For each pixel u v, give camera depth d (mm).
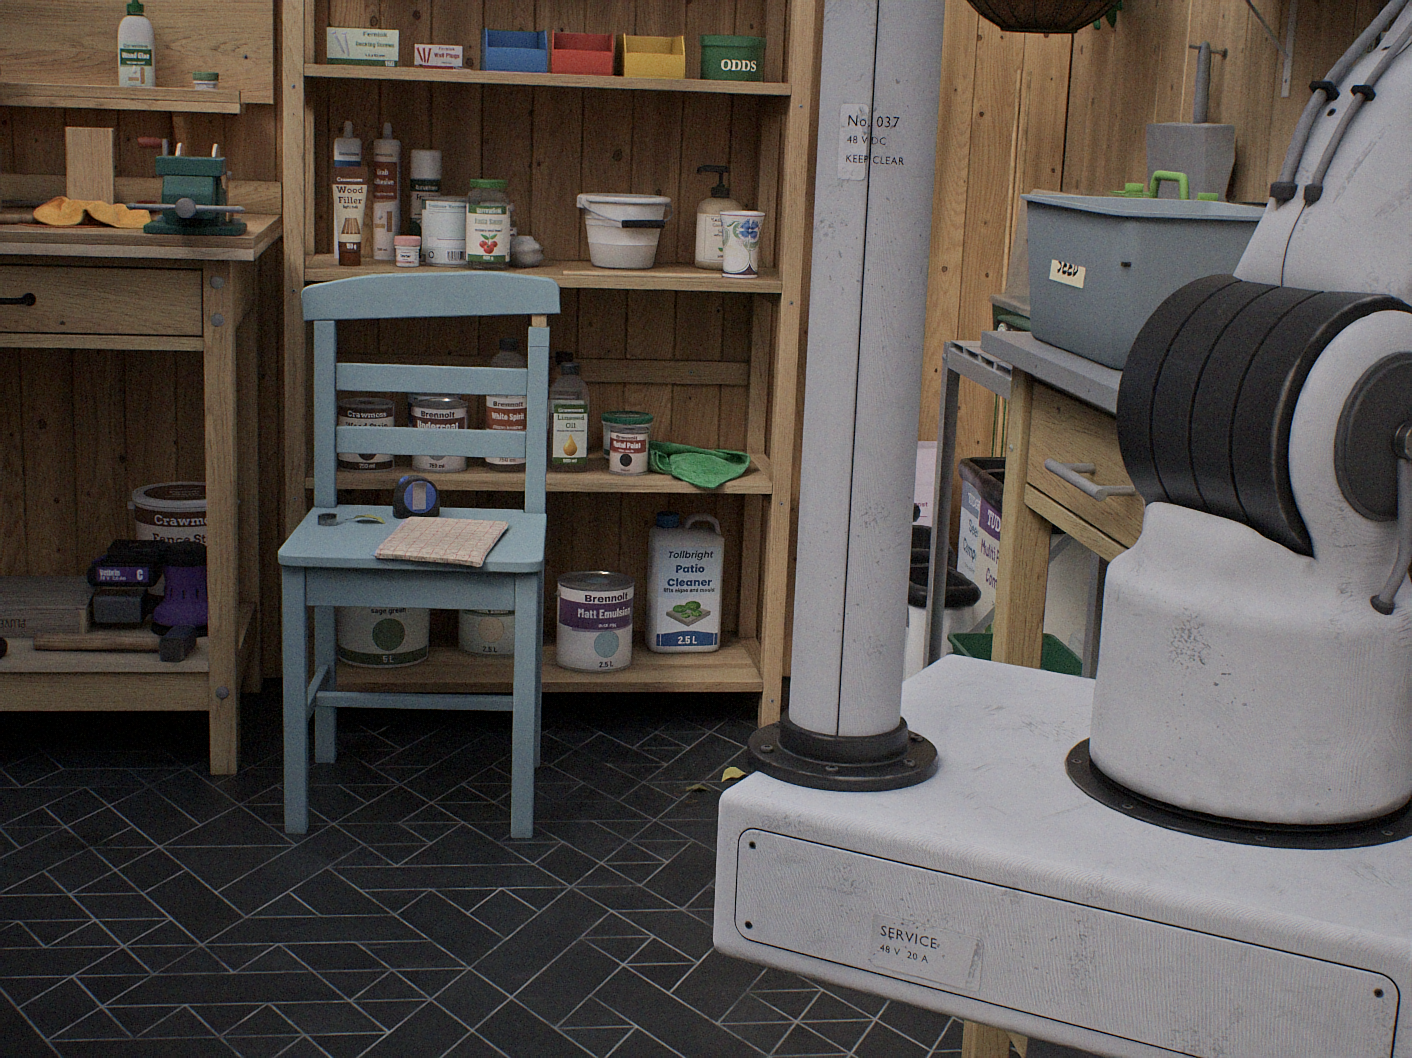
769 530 3661
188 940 2725
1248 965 755
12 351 3738
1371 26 867
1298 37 2871
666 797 3366
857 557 863
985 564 3452
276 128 3726
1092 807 859
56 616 3435
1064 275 2016
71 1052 2396
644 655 3850
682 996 2618
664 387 3928
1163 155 3212
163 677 3344
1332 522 808
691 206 3857
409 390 3337
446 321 3840
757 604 4057
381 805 3273
